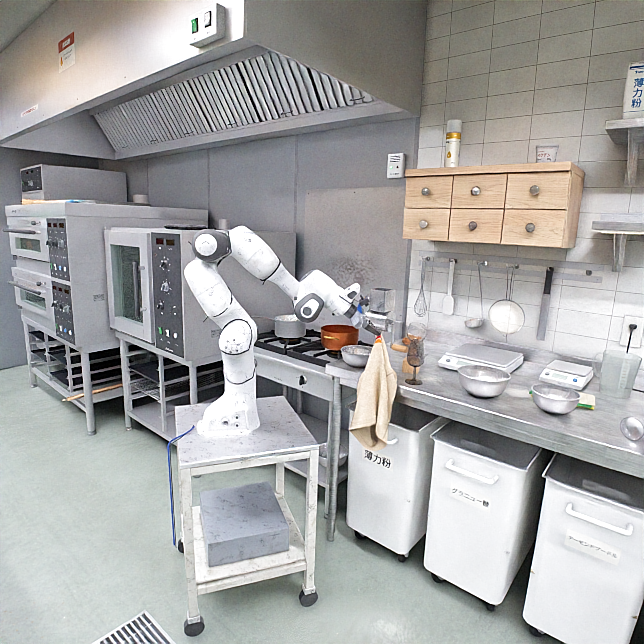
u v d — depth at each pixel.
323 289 1.464
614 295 1.670
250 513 1.631
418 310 2.244
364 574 1.758
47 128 3.391
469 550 1.533
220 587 1.437
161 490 2.269
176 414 1.639
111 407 3.262
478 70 1.880
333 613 1.566
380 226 2.319
